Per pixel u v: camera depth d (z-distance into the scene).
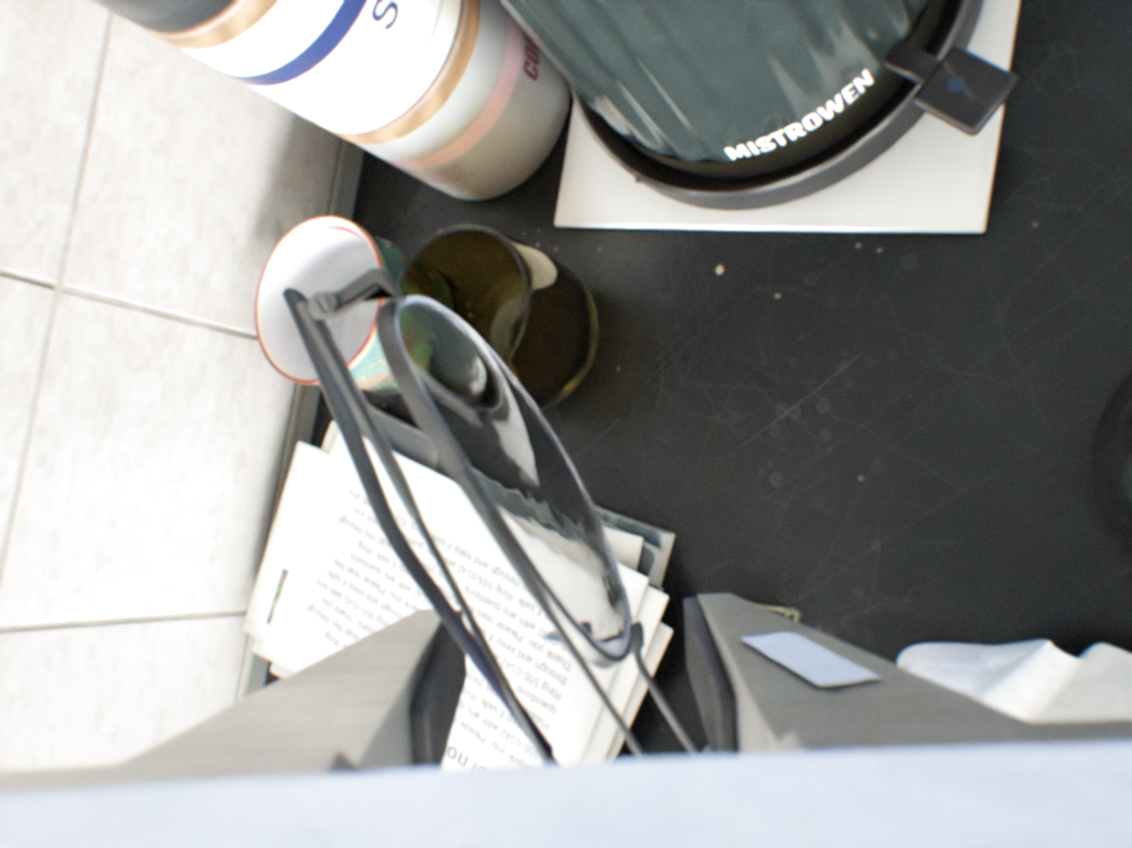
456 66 0.447
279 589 0.550
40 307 0.446
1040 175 0.409
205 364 0.527
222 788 0.059
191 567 0.535
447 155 0.490
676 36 0.343
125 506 0.496
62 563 0.471
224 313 0.533
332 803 0.056
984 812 0.052
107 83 0.461
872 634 0.418
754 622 0.119
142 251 0.486
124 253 0.478
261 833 0.054
